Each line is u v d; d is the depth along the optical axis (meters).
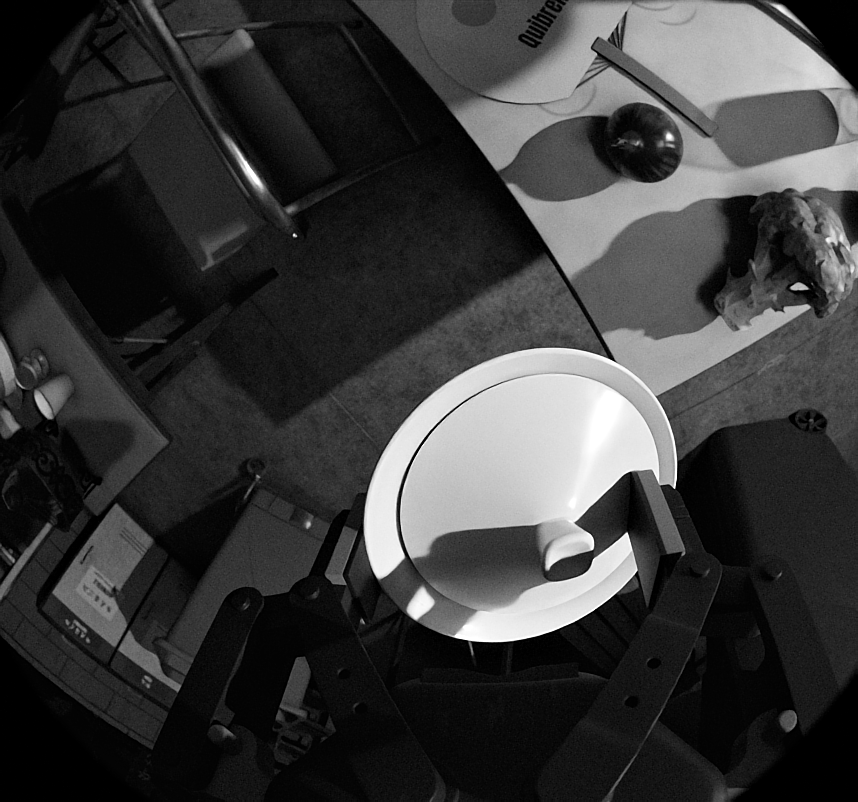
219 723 0.066
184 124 0.649
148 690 1.649
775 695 0.053
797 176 0.339
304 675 1.140
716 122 0.338
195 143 0.669
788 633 0.060
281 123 0.640
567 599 0.139
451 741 0.062
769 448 1.122
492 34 0.337
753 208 0.332
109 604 1.754
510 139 0.395
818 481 0.925
